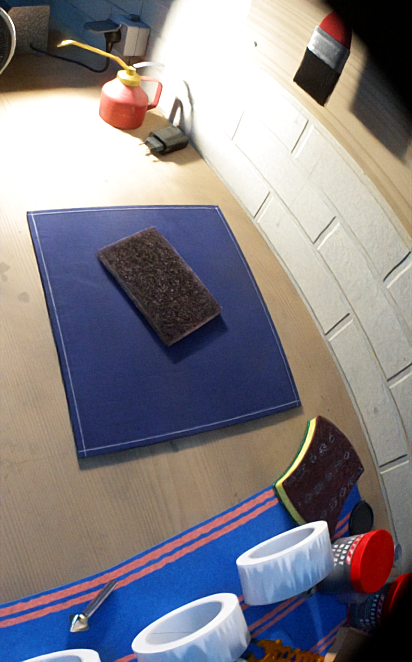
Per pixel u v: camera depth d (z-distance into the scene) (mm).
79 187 603
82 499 418
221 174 623
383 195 305
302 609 337
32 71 763
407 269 312
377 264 362
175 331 485
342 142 336
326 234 441
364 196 349
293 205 487
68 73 763
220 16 435
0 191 597
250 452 433
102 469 431
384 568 263
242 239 569
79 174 615
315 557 276
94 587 374
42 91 725
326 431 410
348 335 446
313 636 316
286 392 459
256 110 478
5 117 682
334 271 446
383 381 388
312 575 269
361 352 425
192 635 268
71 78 753
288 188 484
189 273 532
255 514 397
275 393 459
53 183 605
